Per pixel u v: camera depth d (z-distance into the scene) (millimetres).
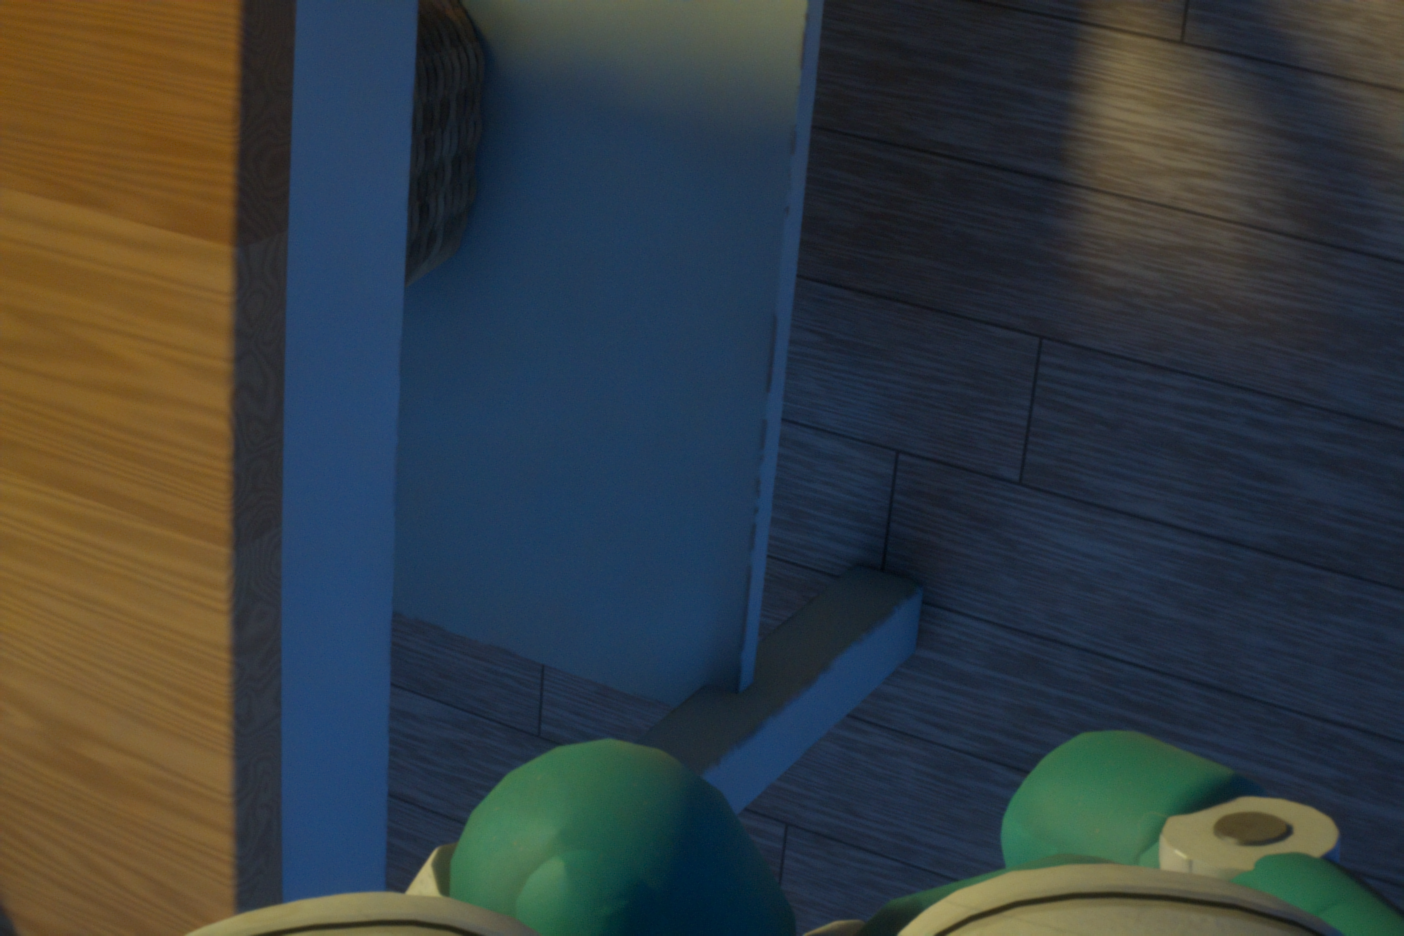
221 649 856
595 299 1420
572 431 1457
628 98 1367
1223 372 1482
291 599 956
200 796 887
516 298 1447
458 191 1411
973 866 1684
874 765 1698
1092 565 1567
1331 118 1399
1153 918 101
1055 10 1462
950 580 1622
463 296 1465
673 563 1452
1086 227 1497
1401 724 1495
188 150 792
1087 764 219
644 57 1354
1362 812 1527
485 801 157
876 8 1519
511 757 1857
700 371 1401
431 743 1893
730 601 1440
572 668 1514
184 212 801
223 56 773
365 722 1032
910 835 1702
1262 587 1514
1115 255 1493
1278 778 1549
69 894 946
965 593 1620
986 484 1587
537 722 1834
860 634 1550
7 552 898
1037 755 1632
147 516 854
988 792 1659
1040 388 1547
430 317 1482
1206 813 209
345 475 969
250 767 881
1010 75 1489
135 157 805
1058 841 216
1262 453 1486
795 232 1358
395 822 1940
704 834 152
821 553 1664
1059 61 1471
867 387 1607
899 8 1511
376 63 913
